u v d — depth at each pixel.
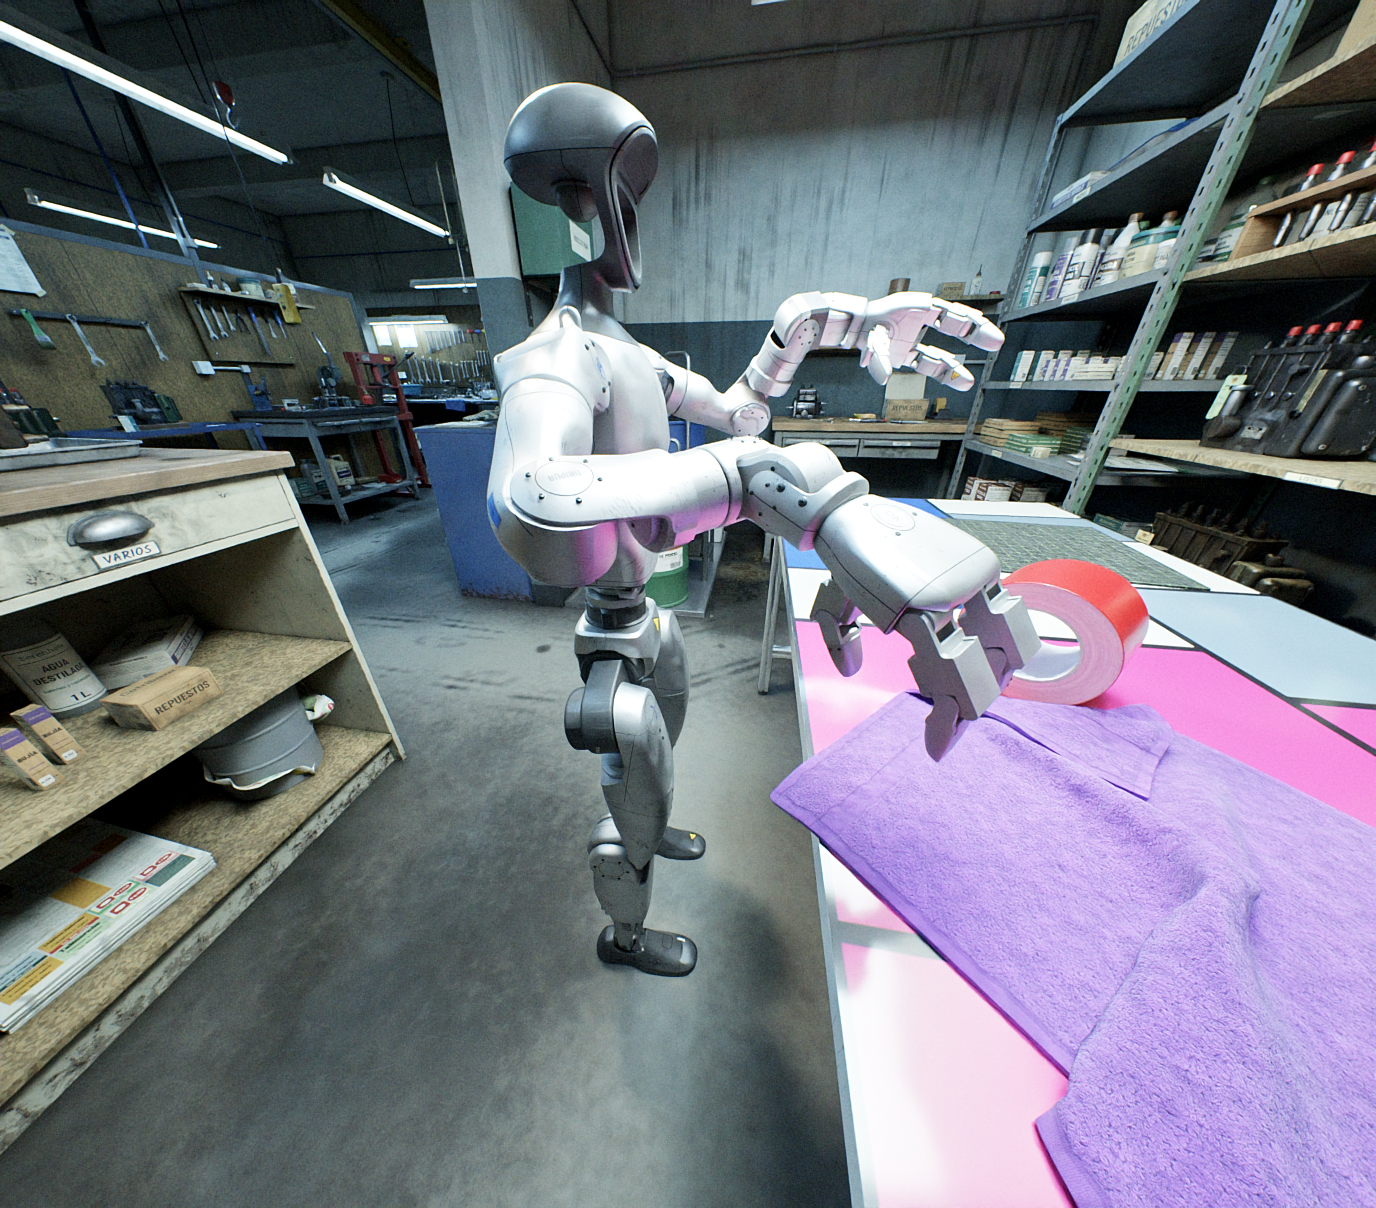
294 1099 0.708
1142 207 1.590
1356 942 0.252
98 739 0.821
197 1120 0.688
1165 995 0.213
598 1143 0.666
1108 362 1.455
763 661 1.550
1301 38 1.241
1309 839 0.309
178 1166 0.647
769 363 0.604
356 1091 0.716
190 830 1.010
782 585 2.510
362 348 4.317
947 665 0.211
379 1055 0.754
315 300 3.839
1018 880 0.284
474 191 1.496
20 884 0.868
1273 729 0.413
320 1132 0.676
